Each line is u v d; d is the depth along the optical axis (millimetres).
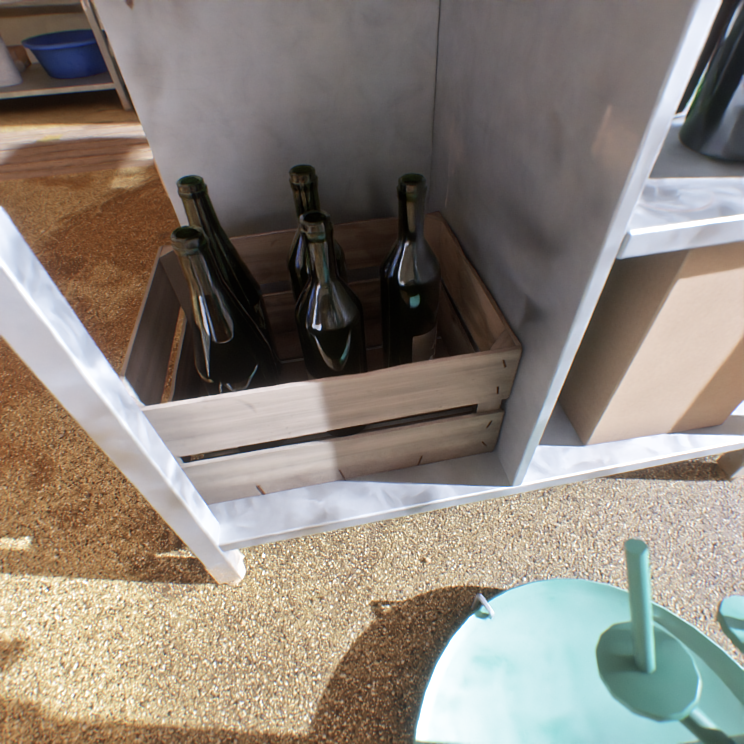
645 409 530
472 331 563
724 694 457
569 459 561
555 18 309
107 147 1769
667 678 251
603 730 440
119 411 324
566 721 446
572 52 296
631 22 243
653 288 411
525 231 400
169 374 857
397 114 595
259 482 519
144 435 358
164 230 1261
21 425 781
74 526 645
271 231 678
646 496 649
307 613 555
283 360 702
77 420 315
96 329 961
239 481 509
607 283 478
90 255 1179
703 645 483
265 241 620
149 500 405
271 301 693
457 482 544
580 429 575
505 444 533
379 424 610
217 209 639
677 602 550
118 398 325
